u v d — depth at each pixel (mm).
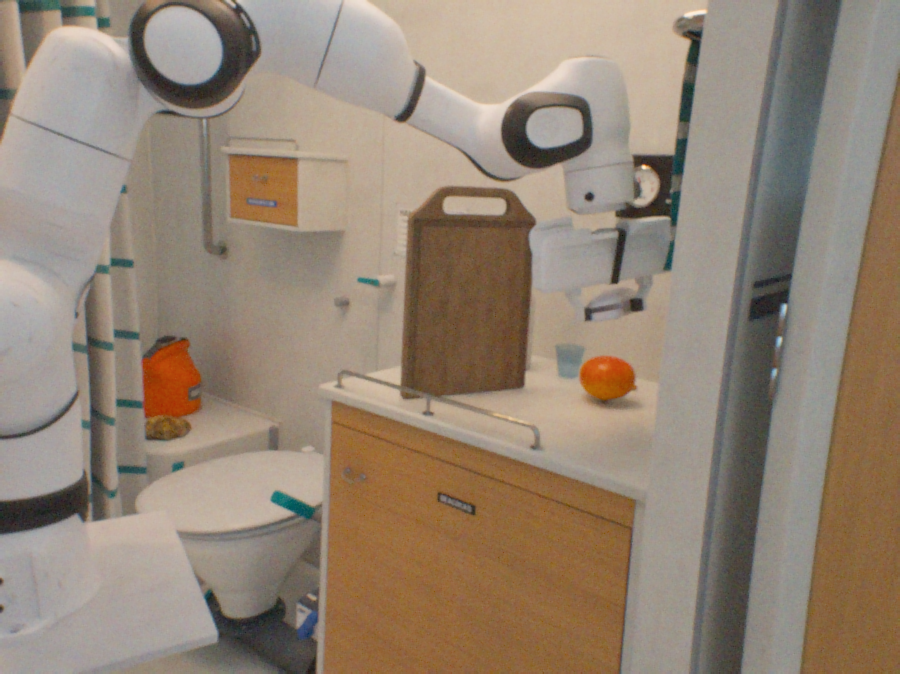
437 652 1158
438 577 1138
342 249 1850
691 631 767
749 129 673
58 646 829
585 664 992
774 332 817
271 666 1654
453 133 1003
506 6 1478
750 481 840
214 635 853
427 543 1144
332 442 1253
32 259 849
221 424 2045
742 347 745
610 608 957
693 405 734
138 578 957
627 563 934
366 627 1254
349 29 830
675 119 1298
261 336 2094
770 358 822
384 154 1724
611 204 961
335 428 1244
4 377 761
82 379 1608
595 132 934
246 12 790
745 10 665
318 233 1896
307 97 1857
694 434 737
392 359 1790
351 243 1827
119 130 812
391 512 1185
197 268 2241
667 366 745
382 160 1731
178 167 2231
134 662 817
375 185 1753
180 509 1505
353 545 1251
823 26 750
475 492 1072
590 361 1218
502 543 1053
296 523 1561
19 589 847
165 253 2333
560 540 991
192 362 2165
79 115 784
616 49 1349
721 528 787
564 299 1475
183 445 1885
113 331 1747
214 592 1640
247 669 1643
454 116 998
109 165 815
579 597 984
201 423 2046
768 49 657
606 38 1359
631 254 993
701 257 711
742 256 690
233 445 1975
